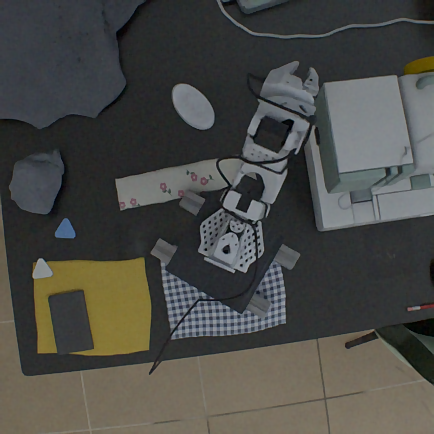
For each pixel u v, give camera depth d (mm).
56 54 1160
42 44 1152
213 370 1850
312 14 1215
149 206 1175
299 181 1180
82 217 1173
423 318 1154
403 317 1154
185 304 1156
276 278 1161
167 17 1214
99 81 1154
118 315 1152
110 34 1160
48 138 1189
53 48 1159
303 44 1209
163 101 1196
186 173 1178
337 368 1851
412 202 1090
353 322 1153
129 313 1153
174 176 1178
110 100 1179
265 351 1856
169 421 1835
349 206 1087
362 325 1153
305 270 1163
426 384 1845
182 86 1166
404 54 1207
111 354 1145
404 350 1073
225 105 1195
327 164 952
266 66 1204
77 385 1844
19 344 1148
